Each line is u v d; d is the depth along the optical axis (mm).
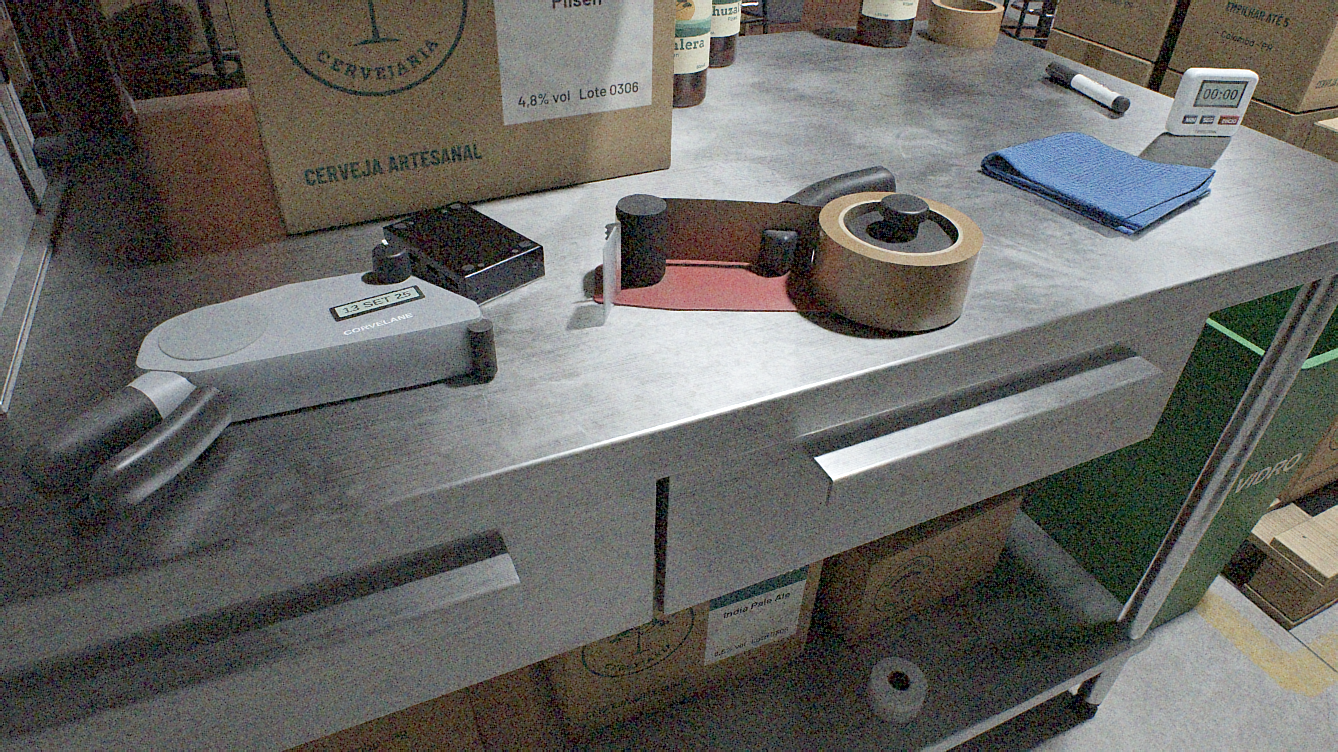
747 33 4282
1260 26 1307
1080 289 596
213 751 470
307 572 410
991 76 1009
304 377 449
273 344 444
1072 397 593
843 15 4782
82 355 498
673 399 480
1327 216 716
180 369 426
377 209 645
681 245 596
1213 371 1077
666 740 1007
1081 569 1240
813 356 519
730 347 524
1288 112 1301
